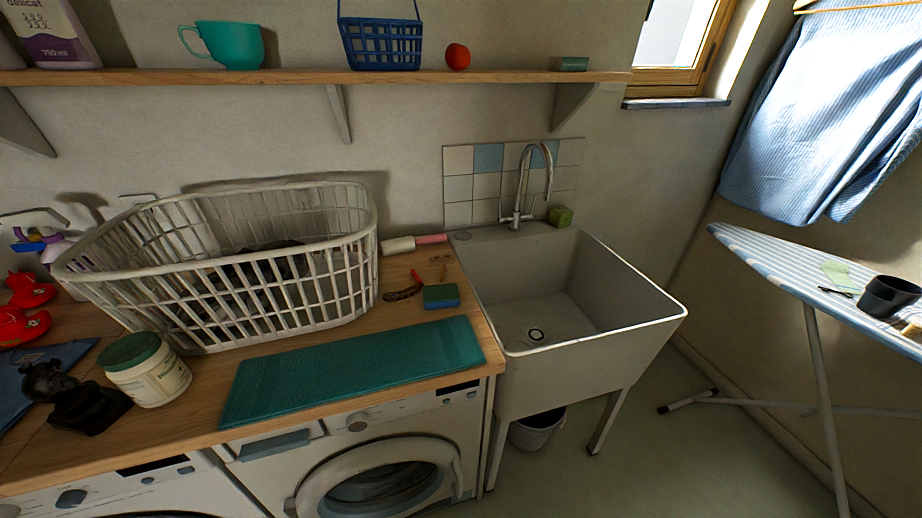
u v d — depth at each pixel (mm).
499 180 1115
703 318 1634
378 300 810
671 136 1236
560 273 1301
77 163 768
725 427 1422
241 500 734
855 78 949
